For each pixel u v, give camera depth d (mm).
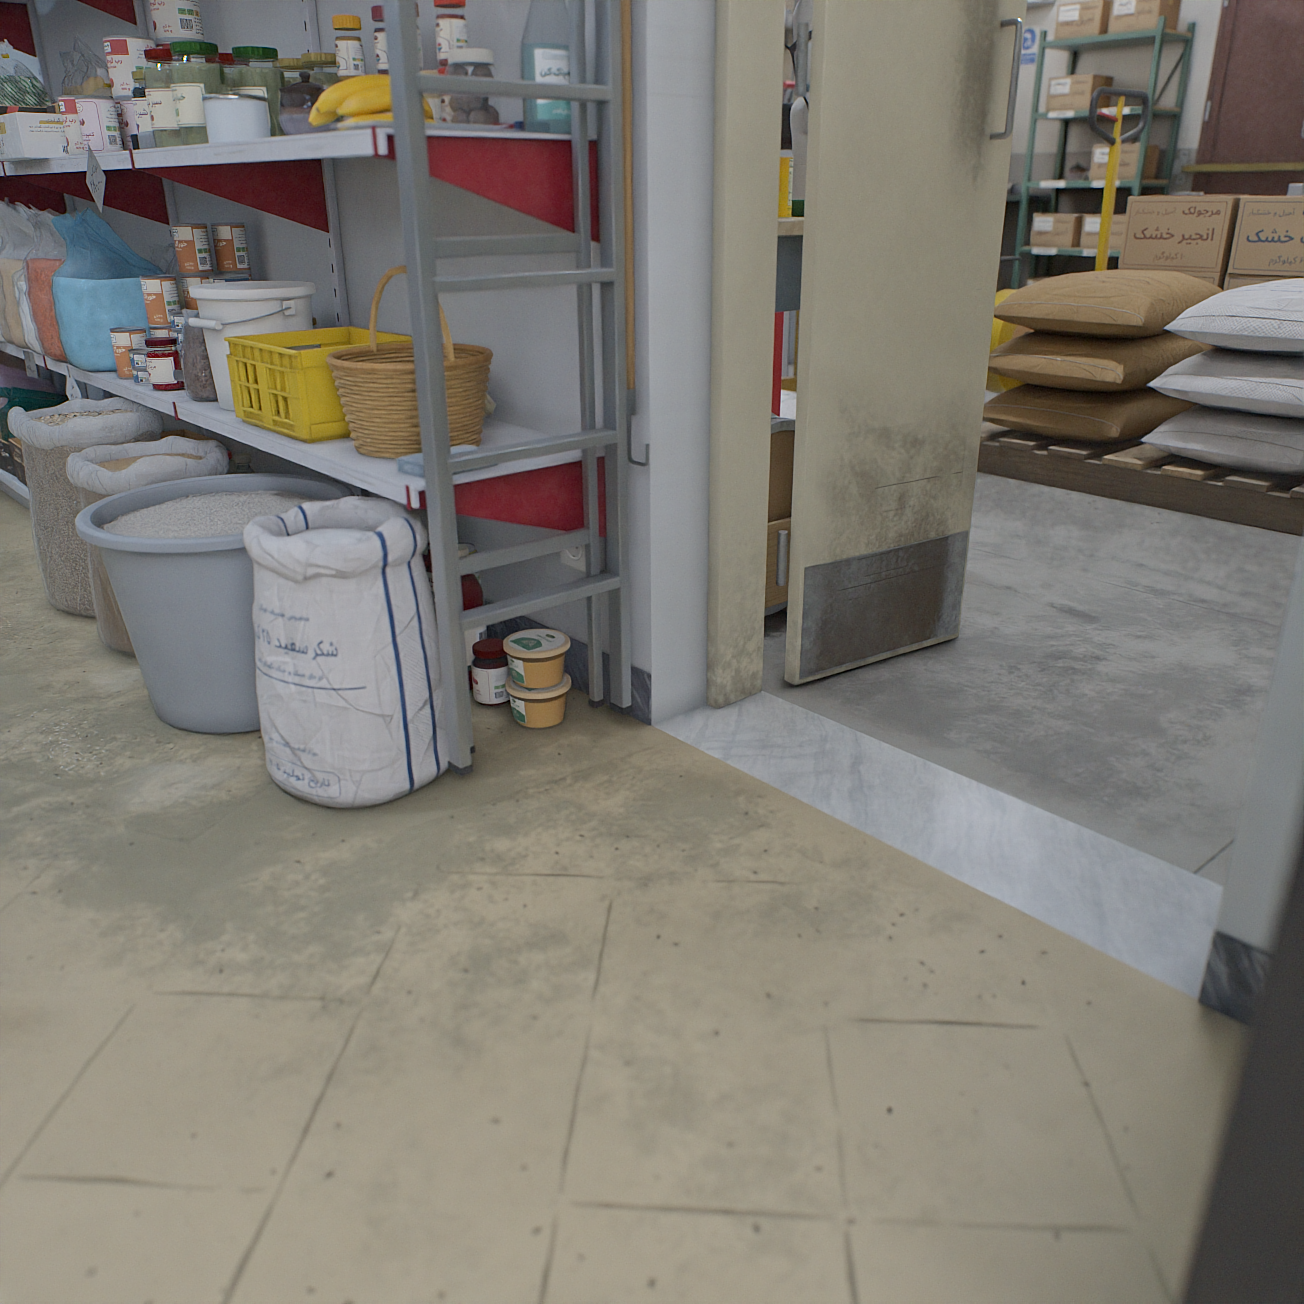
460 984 1310
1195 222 3780
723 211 1684
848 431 1944
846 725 1941
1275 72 6336
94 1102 1142
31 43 3411
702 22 1589
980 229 1964
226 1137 1099
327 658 1588
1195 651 2244
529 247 1546
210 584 1779
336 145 1478
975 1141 1090
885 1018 1253
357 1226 1004
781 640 2310
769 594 2275
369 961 1350
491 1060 1195
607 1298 937
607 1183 1046
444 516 1533
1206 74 6591
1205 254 3784
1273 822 1160
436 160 1460
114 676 2154
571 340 1834
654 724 1947
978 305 2022
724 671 1985
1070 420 3431
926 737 1897
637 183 1623
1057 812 1666
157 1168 1064
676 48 1572
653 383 1722
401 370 1651
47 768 1809
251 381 1940
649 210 1622
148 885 1501
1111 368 3284
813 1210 1017
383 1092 1153
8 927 1416
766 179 1716
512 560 1682
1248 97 6470
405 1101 1141
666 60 1567
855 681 2115
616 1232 996
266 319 2051
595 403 1830
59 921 1427
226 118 1799
